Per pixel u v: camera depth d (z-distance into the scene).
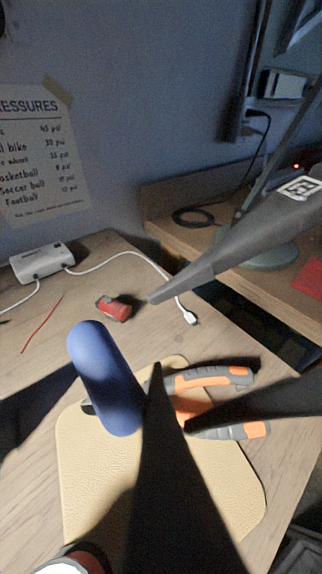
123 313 0.270
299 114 0.282
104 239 0.464
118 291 0.339
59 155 0.359
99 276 0.367
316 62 0.666
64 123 0.339
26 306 0.313
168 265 0.649
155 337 0.275
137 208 0.536
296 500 0.164
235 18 0.431
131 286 0.349
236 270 0.384
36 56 0.280
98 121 0.370
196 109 0.489
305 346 1.024
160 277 0.367
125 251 0.428
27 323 0.290
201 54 0.425
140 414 0.081
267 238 0.113
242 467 0.177
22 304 0.316
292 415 0.063
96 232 0.487
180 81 0.427
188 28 0.383
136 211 0.540
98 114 0.364
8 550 0.145
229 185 0.699
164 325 0.289
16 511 0.158
